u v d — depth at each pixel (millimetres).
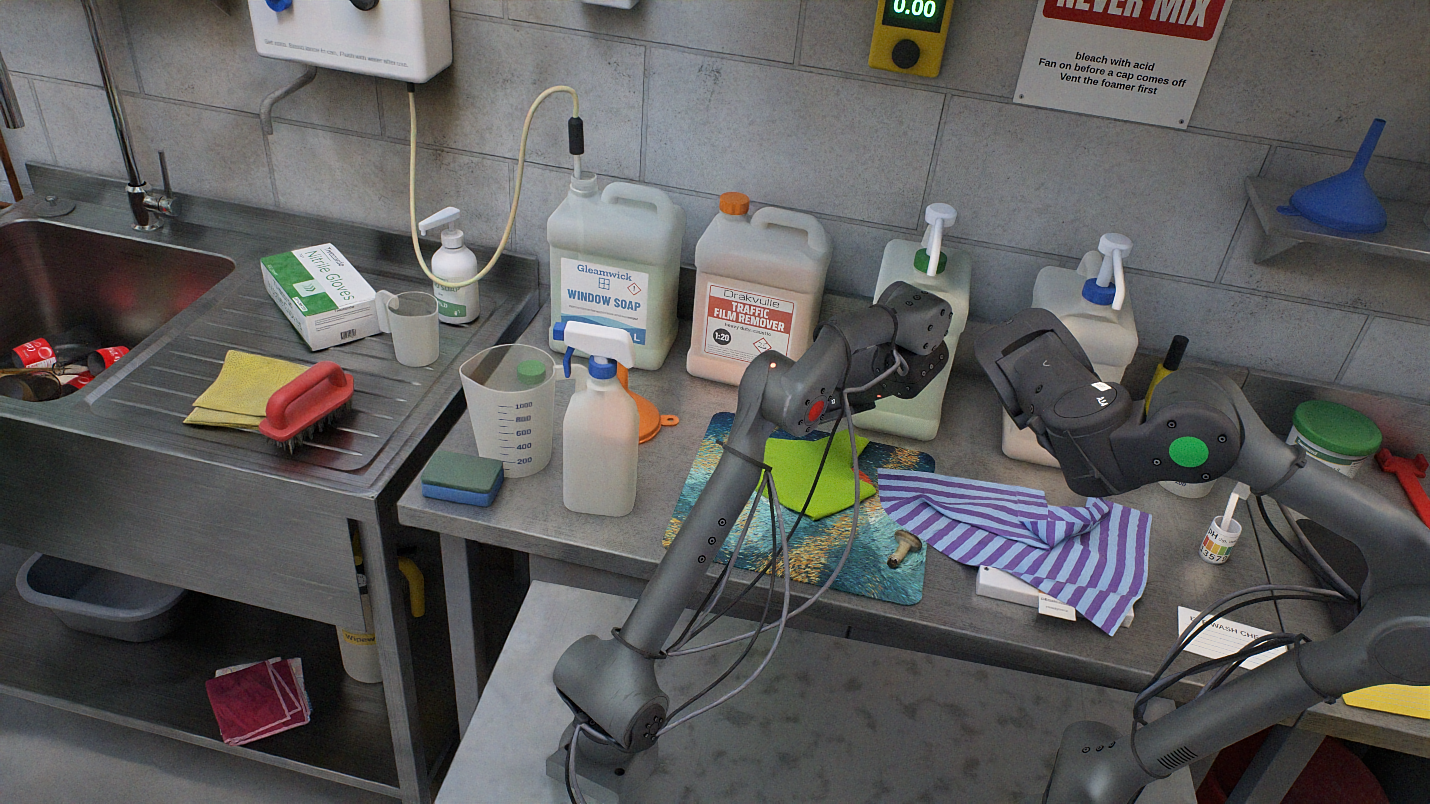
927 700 1217
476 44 1625
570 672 1052
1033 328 976
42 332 1996
